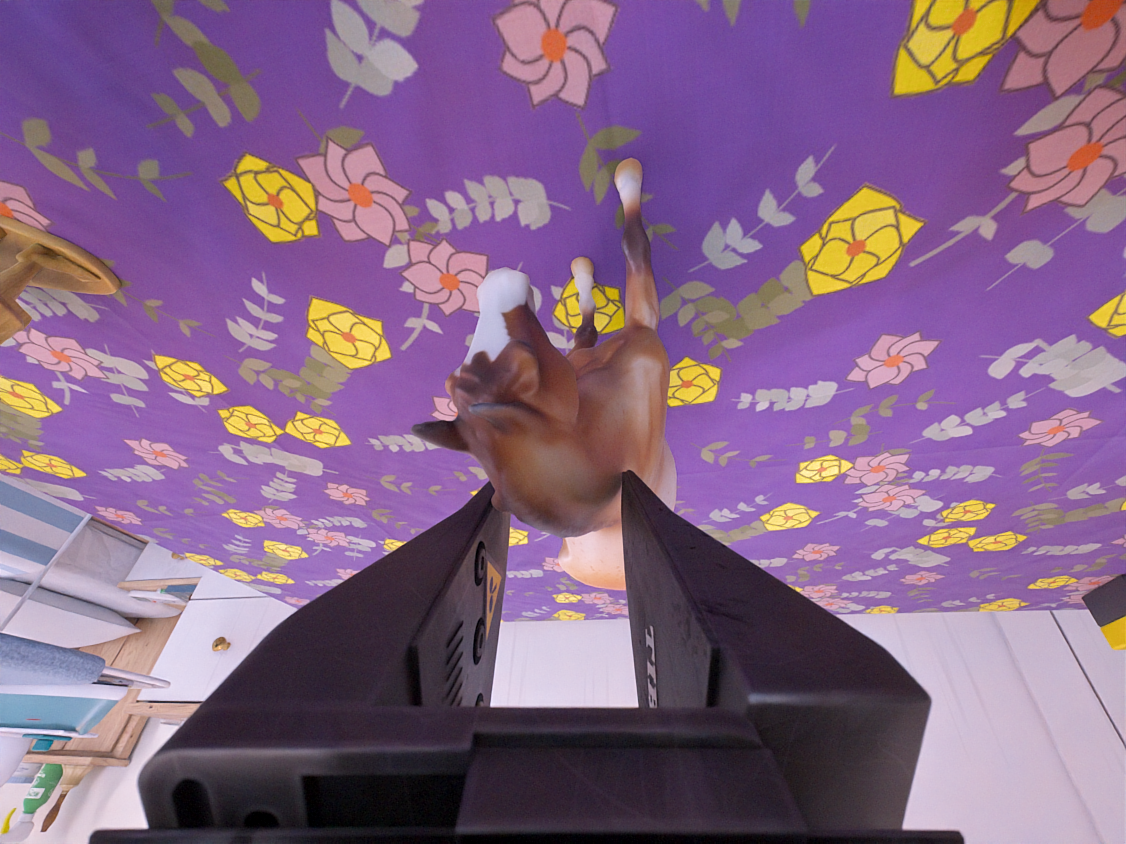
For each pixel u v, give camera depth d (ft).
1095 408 0.925
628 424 0.440
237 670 0.178
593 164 0.611
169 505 1.455
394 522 1.477
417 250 0.721
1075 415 0.944
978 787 2.016
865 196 0.627
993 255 0.684
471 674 0.282
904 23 0.489
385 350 0.891
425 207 0.667
